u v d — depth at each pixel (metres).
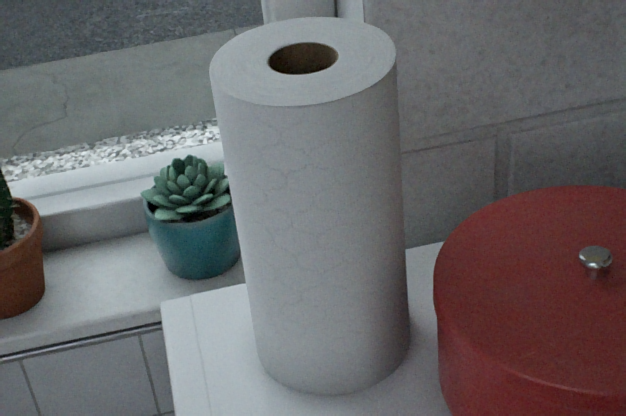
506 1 0.764
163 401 0.909
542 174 0.867
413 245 0.881
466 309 0.617
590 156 0.867
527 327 0.599
